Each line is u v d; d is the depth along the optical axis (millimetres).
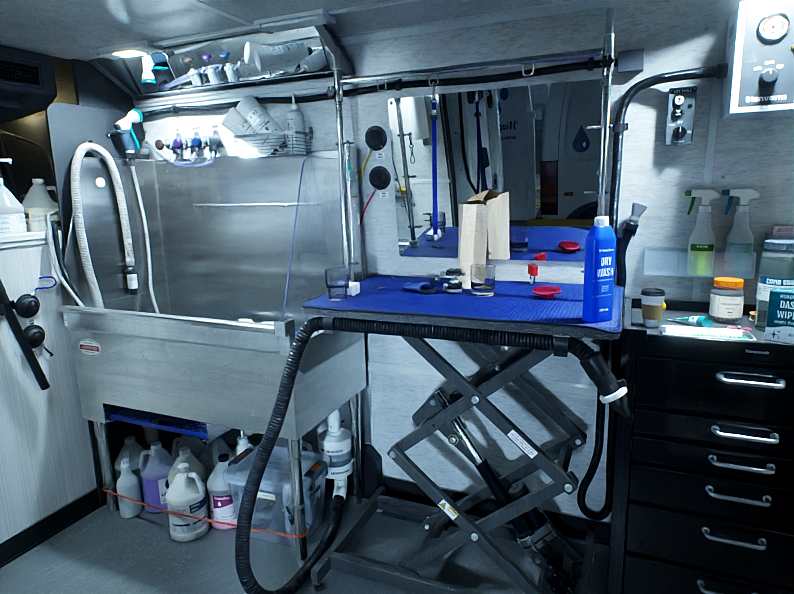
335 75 1755
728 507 1417
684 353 1390
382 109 2002
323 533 2158
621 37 1635
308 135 2110
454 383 1615
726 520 1433
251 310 2442
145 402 2072
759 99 1384
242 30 1824
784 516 1368
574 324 1338
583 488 2009
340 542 1970
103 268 2295
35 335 2051
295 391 1783
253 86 2186
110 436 2402
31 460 2096
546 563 1735
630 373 1449
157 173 2514
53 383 2161
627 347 1440
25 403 2063
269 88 2125
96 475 2350
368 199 2137
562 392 2006
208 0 1555
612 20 1418
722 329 1458
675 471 1455
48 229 2085
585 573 1782
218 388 1905
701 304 1710
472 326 1447
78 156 2138
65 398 2211
